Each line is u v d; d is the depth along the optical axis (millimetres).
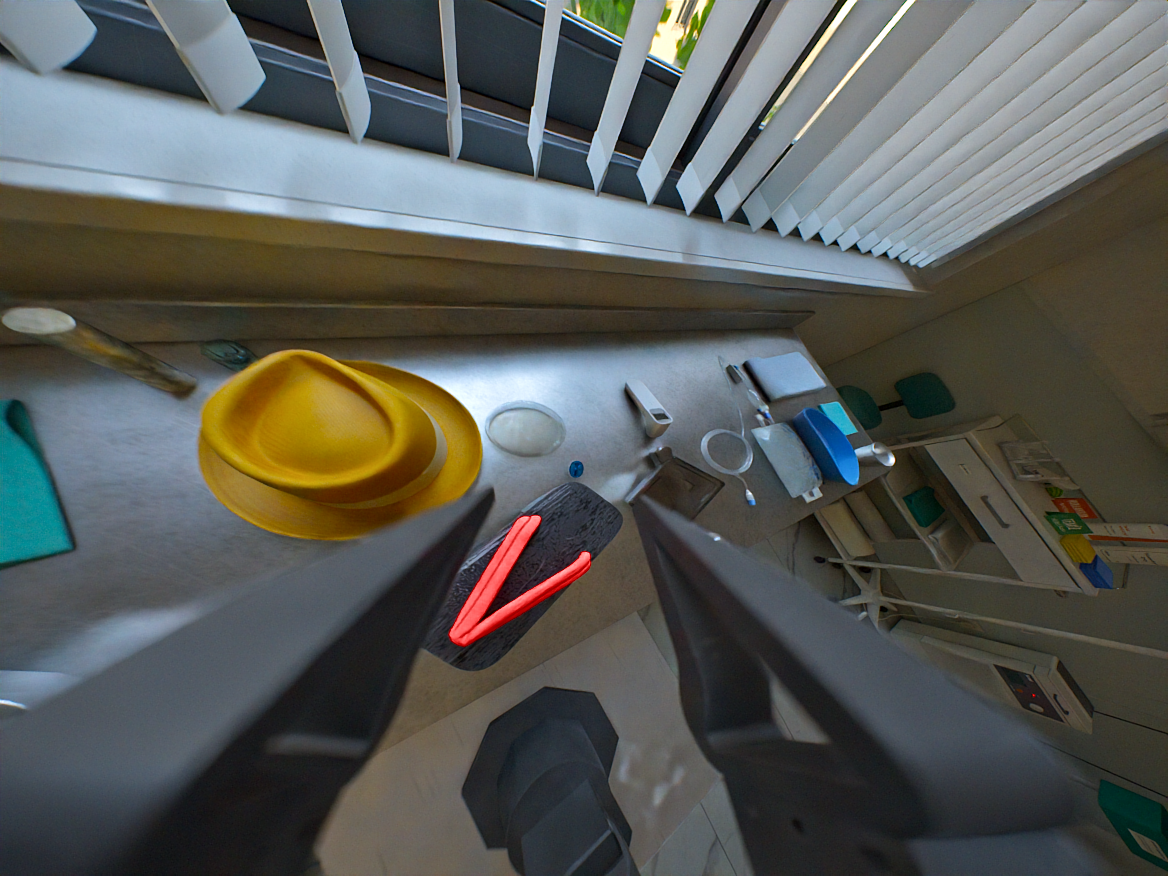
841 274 631
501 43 272
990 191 544
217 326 289
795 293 656
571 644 328
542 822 288
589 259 356
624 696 429
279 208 225
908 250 699
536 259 333
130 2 196
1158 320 919
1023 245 763
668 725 437
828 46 296
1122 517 1096
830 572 1767
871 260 748
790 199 473
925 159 427
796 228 587
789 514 530
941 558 1283
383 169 275
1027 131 428
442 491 330
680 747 432
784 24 266
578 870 246
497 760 348
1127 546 1110
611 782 388
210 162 218
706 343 618
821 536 1848
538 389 428
